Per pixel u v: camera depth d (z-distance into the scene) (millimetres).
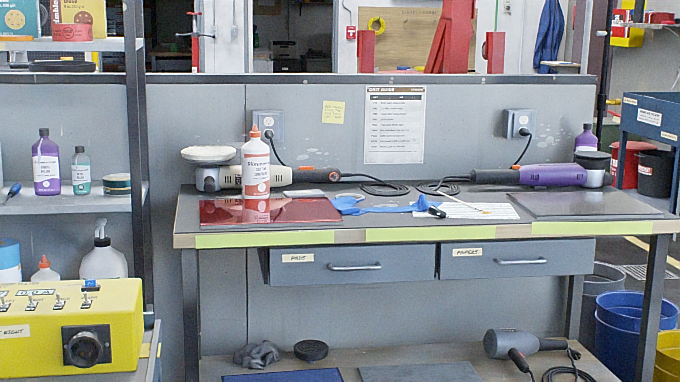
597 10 7106
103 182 2439
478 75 2807
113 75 2606
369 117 2775
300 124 2745
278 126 2668
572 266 2377
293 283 2246
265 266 2249
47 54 7272
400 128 2802
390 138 2805
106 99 2621
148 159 2656
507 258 2336
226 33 7510
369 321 2956
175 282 2801
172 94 2652
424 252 2289
